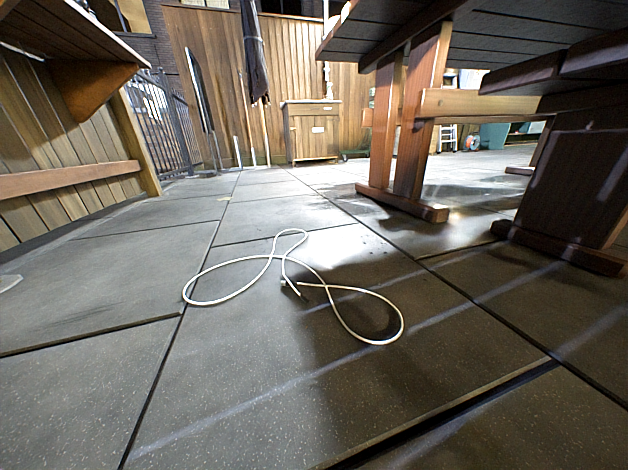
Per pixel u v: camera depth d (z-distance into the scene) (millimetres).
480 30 819
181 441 231
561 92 473
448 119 1172
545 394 256
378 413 246
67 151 879
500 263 517
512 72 398
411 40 743
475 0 540
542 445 214
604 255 449
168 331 373
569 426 227
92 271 578
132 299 459
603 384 262
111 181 1115
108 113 1181
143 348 344
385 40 854
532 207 561
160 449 225
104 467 215
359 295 435
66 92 898
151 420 250
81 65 879
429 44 671
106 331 384
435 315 377
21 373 314
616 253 448
